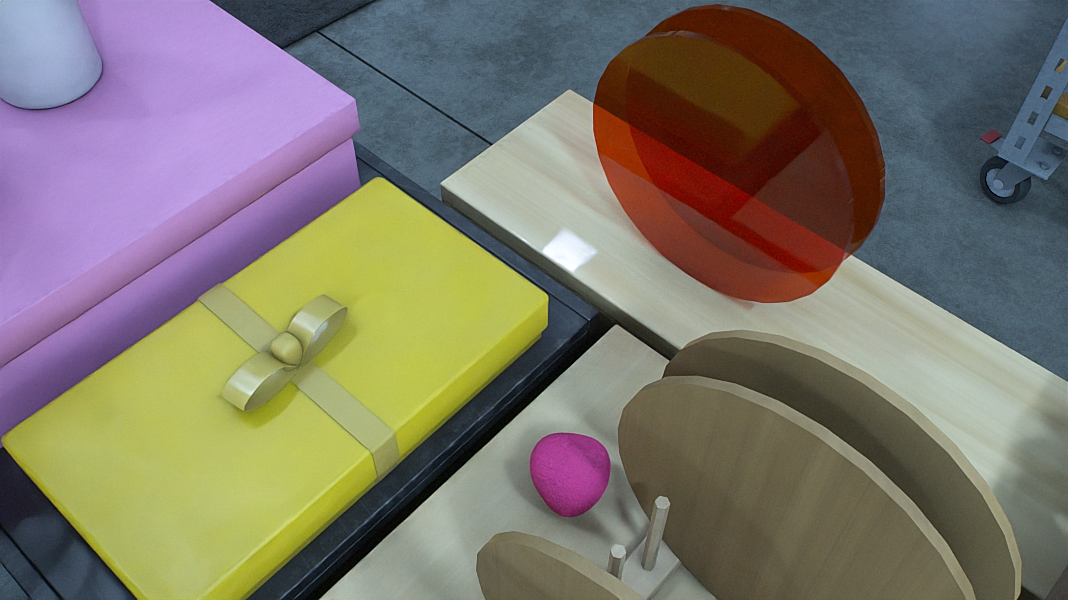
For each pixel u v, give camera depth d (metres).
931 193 1.762
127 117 0.682
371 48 1.997
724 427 0.458
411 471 0.624
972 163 1.810
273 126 0.678
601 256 0.736
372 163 0.794
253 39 0.737
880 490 0.404
